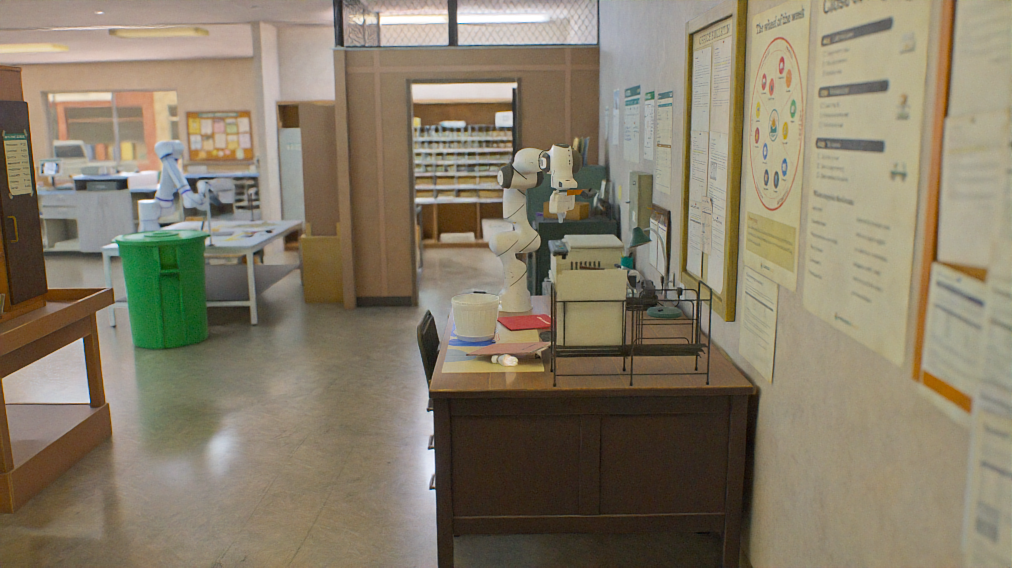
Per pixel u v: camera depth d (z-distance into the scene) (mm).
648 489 2917
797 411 2475
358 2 8389
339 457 4218
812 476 2354
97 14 9479
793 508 2512
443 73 7379
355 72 7370
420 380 5497
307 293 7946
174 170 7440
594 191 3387
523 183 3801
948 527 1617
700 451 2890
